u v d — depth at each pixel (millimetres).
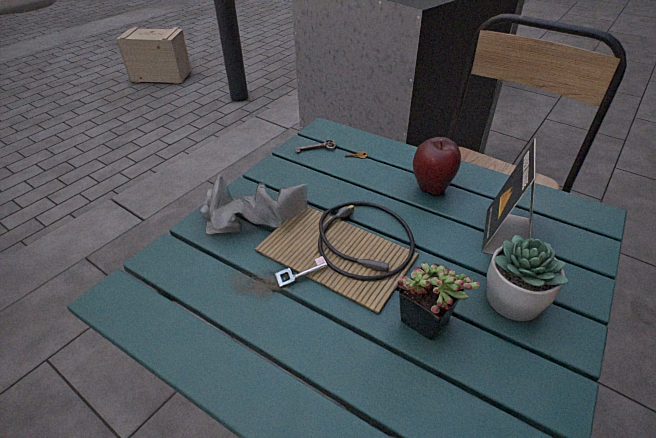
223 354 497
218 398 457
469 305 546
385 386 466
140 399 1189
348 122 1606
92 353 1299
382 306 541
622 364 1254
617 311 1396
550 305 545
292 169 780
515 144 2174
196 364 488
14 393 1206
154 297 561
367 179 754
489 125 1776
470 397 455
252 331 520
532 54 1106
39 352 1303
